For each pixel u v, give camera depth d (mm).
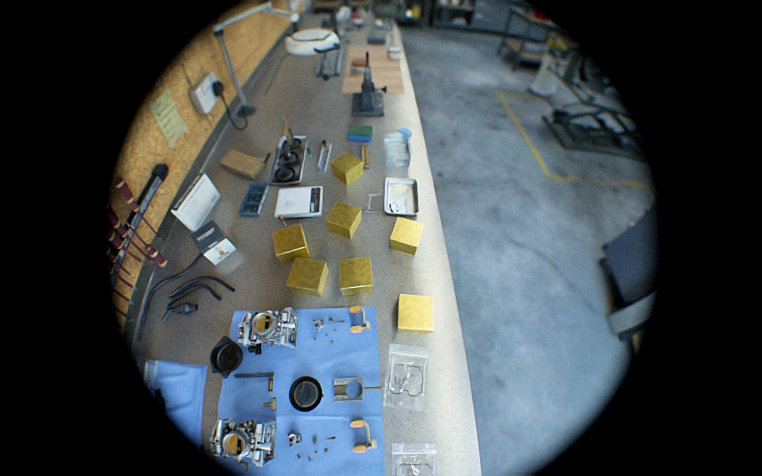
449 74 3274
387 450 443
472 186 2083
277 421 460
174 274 623
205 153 862
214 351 509
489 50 3986
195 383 483
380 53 1440
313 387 495
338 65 1274
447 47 3908
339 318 583
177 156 696
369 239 705
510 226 1869
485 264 1685
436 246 700
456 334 572
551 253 1749
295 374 514
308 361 529
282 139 928
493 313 1502
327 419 470
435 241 709
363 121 1017
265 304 594
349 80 1220
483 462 1074
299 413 472
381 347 552
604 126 2417
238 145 920
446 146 2363
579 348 1382
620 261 1452
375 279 640
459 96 2927
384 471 421
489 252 1738
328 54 1372
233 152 842
